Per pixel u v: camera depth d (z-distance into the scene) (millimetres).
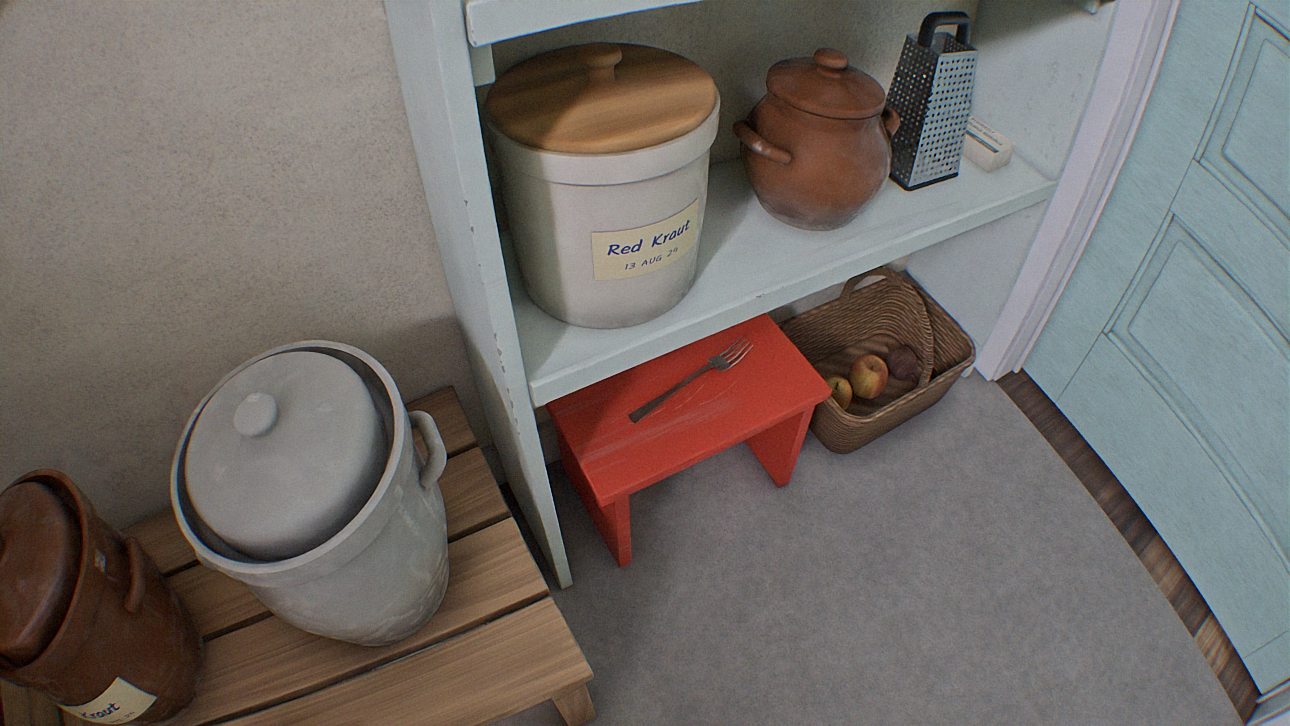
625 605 944
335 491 454
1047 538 979
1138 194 801
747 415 860
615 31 620
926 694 839
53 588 382
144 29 377
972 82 709
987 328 1087
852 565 974
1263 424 686
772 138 662
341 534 447
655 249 572
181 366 628
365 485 480
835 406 996
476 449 801
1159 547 944
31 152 373
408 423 529
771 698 853
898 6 750
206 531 469
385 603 536
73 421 577
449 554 716
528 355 627
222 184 523
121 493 685
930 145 753
